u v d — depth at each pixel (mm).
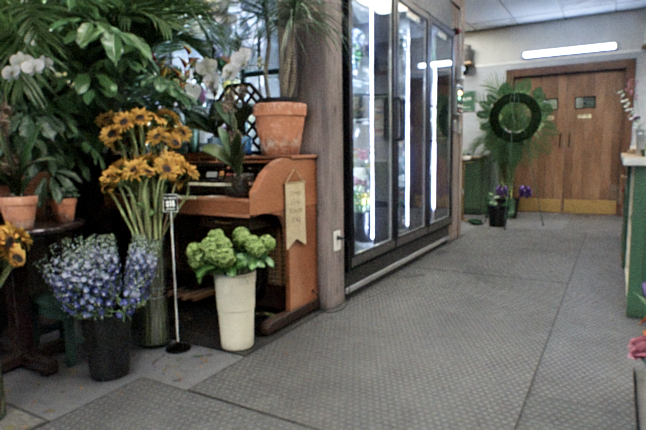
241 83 2978
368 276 3542
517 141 6243
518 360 2290
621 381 2079
